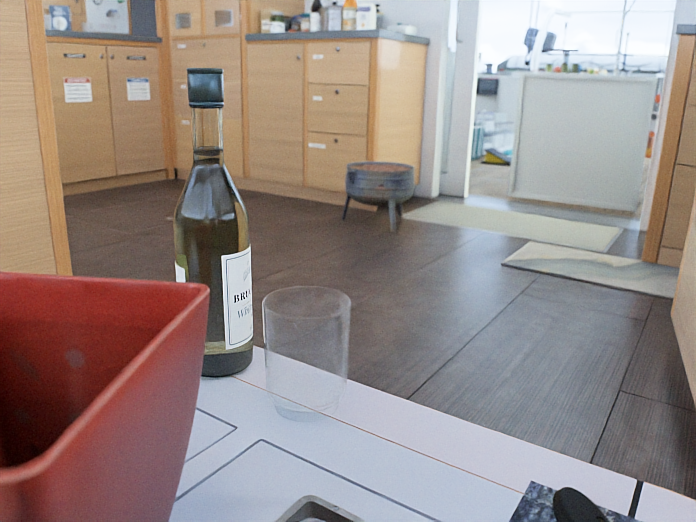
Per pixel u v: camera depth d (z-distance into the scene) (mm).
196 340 336
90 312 366
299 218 2883
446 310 1769
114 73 3380
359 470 442
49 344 373
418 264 2207
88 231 2555
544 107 3377
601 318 1733
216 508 397
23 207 1377
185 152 3785
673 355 1497
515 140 3492
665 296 1912
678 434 1148
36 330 373
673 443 1118
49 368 376
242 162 3514
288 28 3342
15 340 376
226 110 3486
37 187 1397
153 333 365
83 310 366
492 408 1238
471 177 4275
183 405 333
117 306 363
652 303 1874
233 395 542
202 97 504
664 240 2244
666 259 2259
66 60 3114
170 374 299
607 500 411
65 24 3232
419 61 3198
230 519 387
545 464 451
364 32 2820
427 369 1403
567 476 437
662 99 2644
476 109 7151
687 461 1062
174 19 3554
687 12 2498
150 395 275
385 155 3074
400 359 1451
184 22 3507
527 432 1153
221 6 3313
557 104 3338
